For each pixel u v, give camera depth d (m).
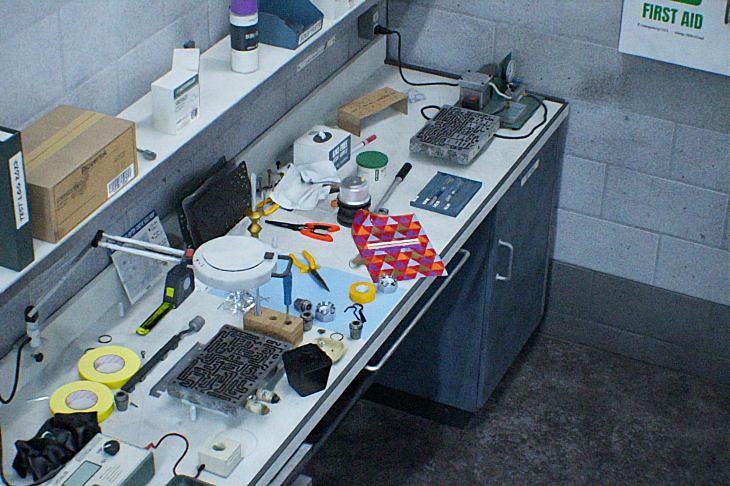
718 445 4.622
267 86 3.544
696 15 4.165
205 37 3.729
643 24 4.251
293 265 3.765
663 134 4.553
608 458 4.561
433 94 4.615
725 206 4.577
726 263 4.673
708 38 4.183
